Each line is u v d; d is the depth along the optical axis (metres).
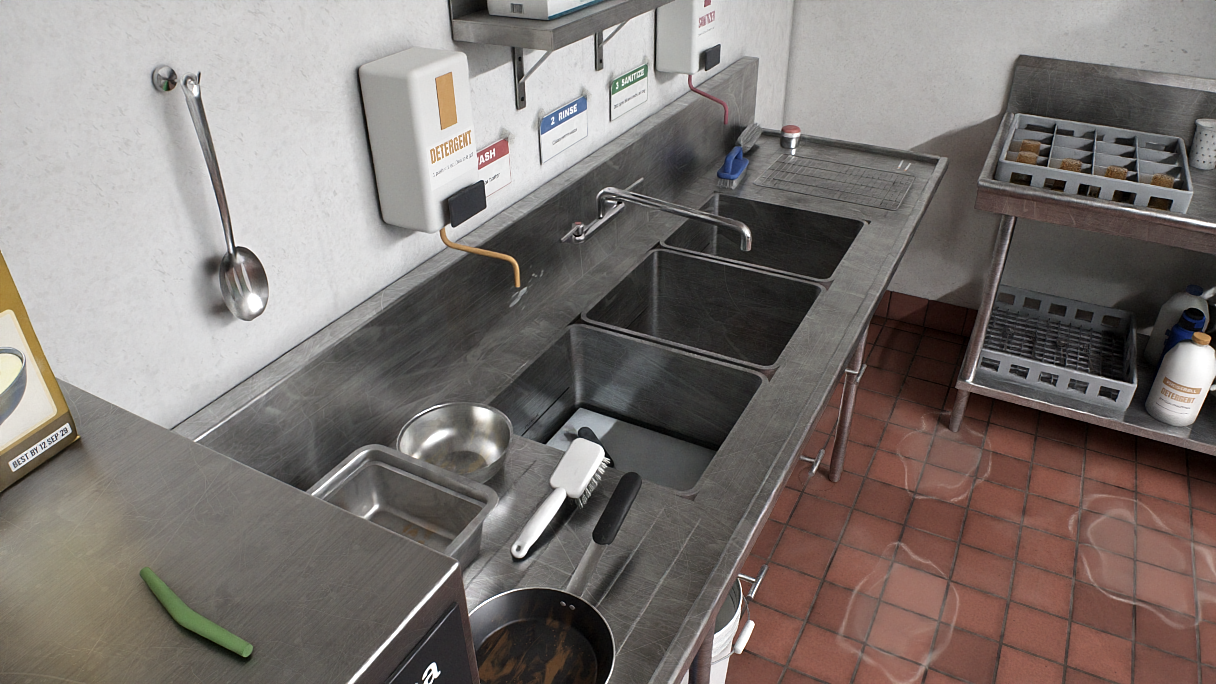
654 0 1.595
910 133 3.061
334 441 1.321
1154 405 2.511
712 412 1.713
